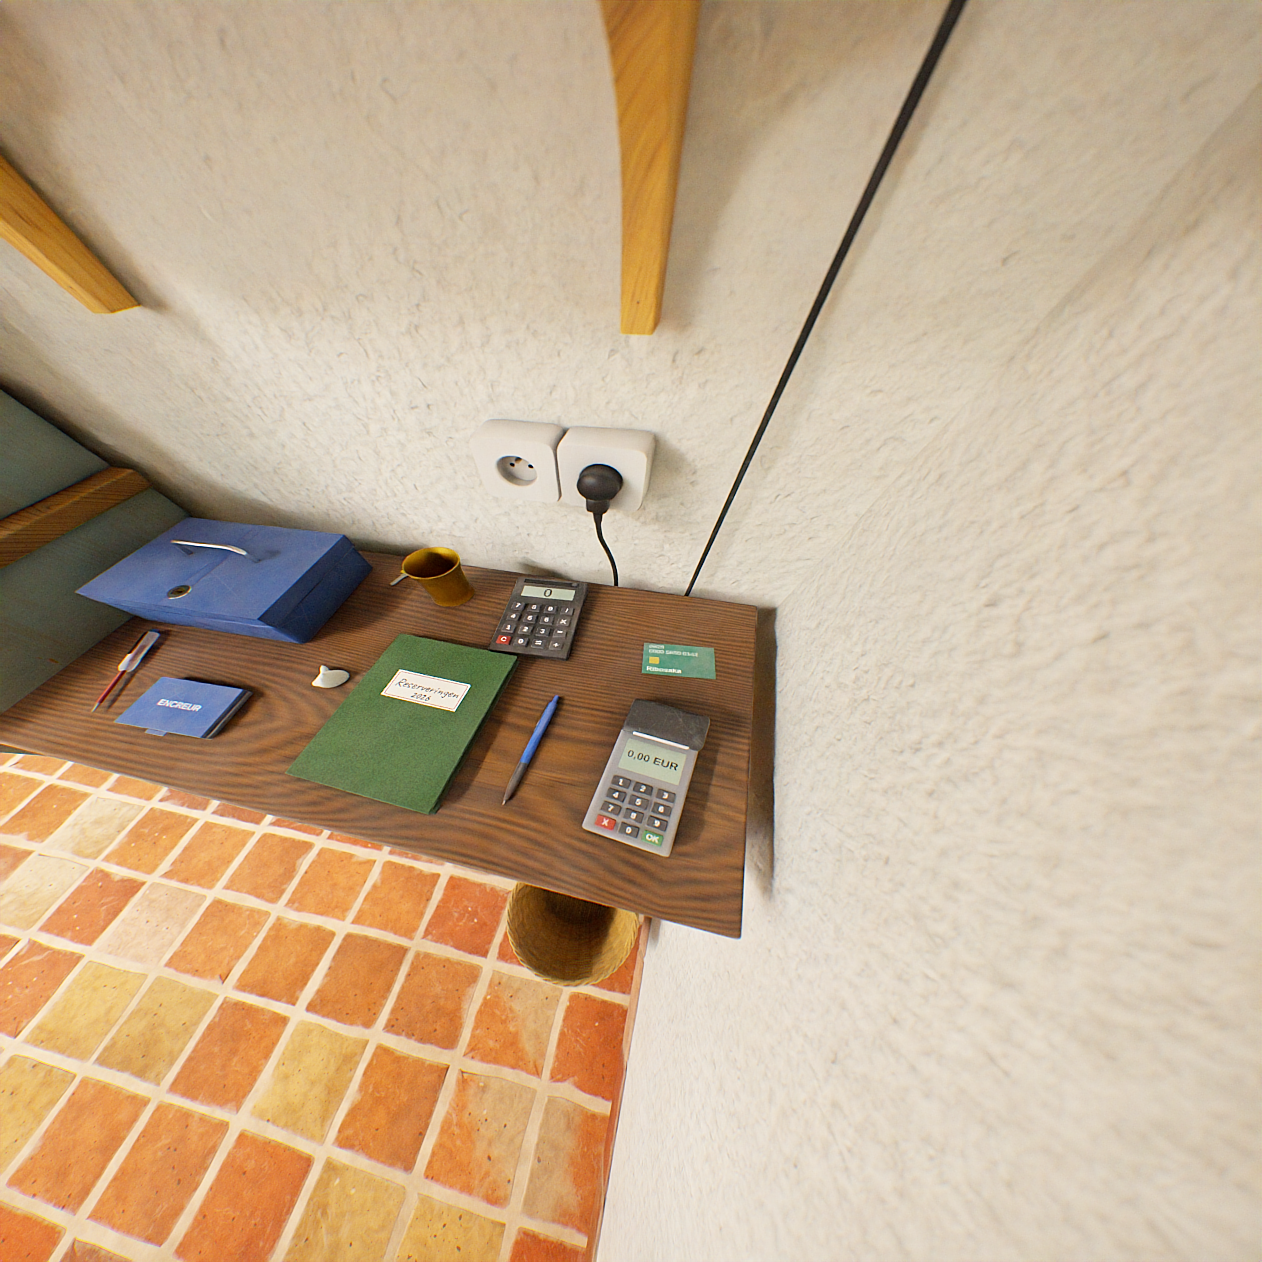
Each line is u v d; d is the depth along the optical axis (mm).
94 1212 647
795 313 247
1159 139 166
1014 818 166
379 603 539
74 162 252
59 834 1013
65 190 268
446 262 259
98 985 825
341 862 958
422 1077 733
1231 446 131
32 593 490
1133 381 168
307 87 201
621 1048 744
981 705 196
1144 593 143
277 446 467
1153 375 161
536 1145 680
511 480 389
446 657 457
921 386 269
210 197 254
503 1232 626
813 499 376
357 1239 625
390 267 268
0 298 356
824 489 363
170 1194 656
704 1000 437
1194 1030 106
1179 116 160
